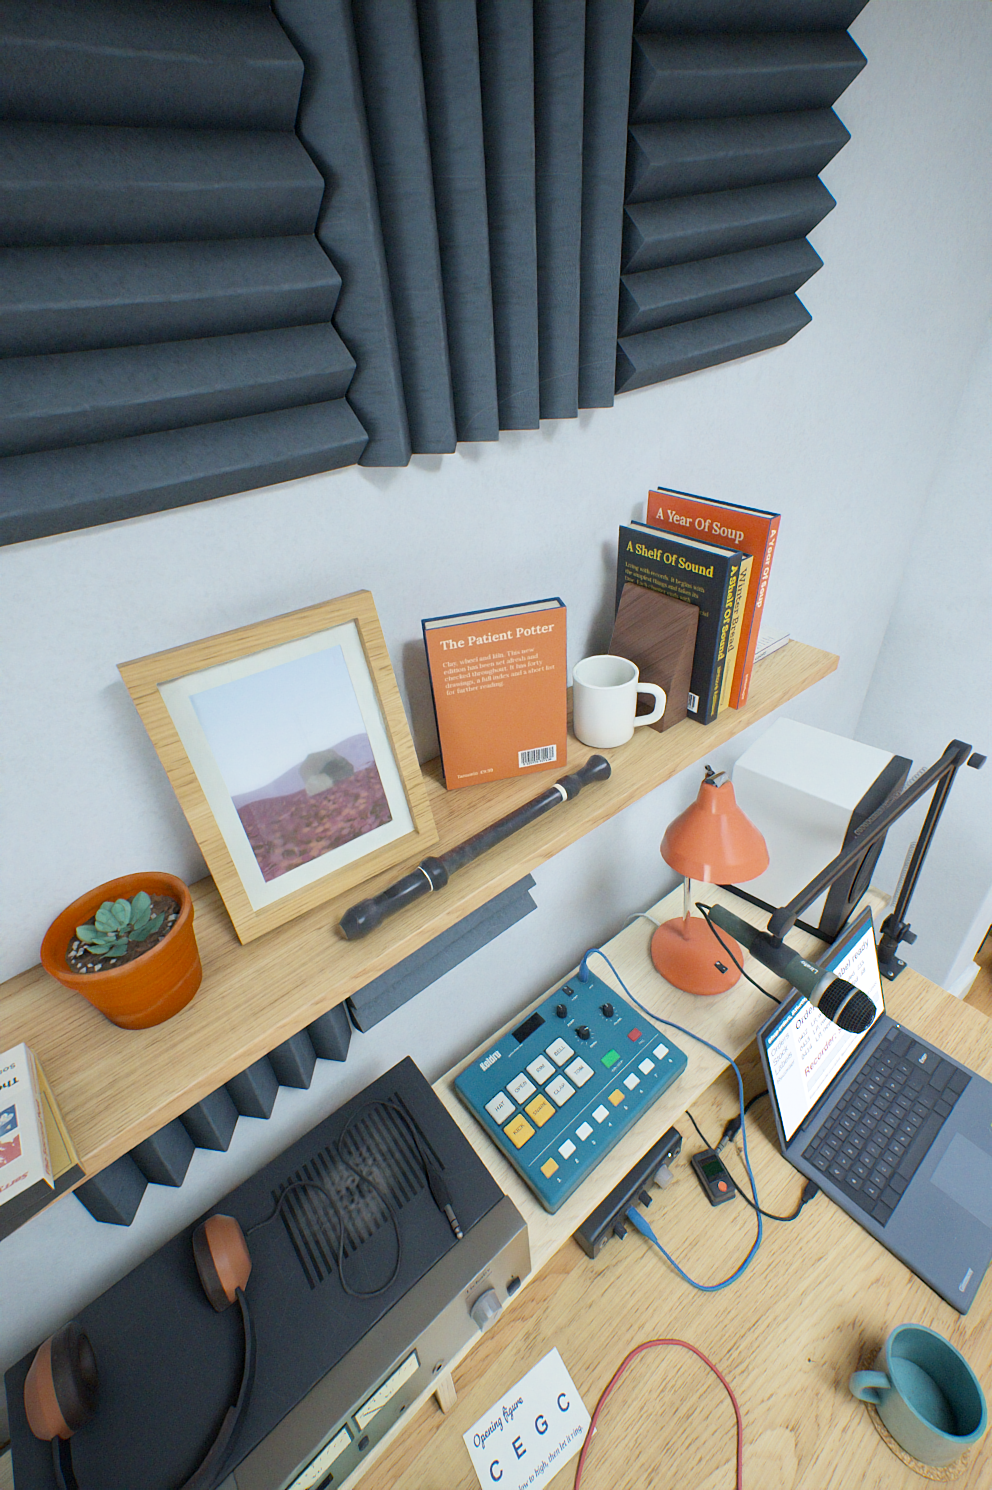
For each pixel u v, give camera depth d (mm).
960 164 982
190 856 679
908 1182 994
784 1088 1003
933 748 1563
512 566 780
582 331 688
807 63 700
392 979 901
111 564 531
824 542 1202
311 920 641
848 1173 1003
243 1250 707
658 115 647
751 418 936
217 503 558
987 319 1209
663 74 609
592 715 791
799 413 998
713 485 946
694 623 775
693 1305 913
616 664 821
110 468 482
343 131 485
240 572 592
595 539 846
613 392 713
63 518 477
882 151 876
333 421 562
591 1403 853
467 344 609
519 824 696
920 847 1081
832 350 983
